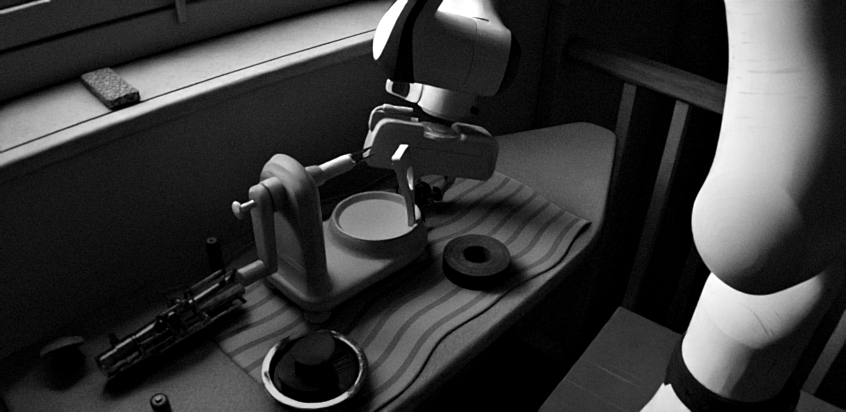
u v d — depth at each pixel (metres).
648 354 0.765
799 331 0.481
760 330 0.488
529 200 1.003
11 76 0.737
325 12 1.087
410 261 0.817
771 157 0.390
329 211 0.953
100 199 0.757
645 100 2.124
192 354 0.694
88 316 0.731
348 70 1.006
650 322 0.815
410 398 0.664
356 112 1.060
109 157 0.745
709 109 1.243
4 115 0.709
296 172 0.675
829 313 2.079
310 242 0.699
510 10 1.284
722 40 2.011
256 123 0.907
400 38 0.719
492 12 0.794
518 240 0.911
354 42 0.952
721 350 0.515
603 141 1.197
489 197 1.006
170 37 0.900
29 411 0.600
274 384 0.648
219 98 0.799
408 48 0.727
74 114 0.714
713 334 0.520
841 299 2.028
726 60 2.028
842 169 0.382
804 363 2.218
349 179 1.115
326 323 0.750
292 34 0.977
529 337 1.922
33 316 0.737
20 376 0.638
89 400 0.623
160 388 0.647
